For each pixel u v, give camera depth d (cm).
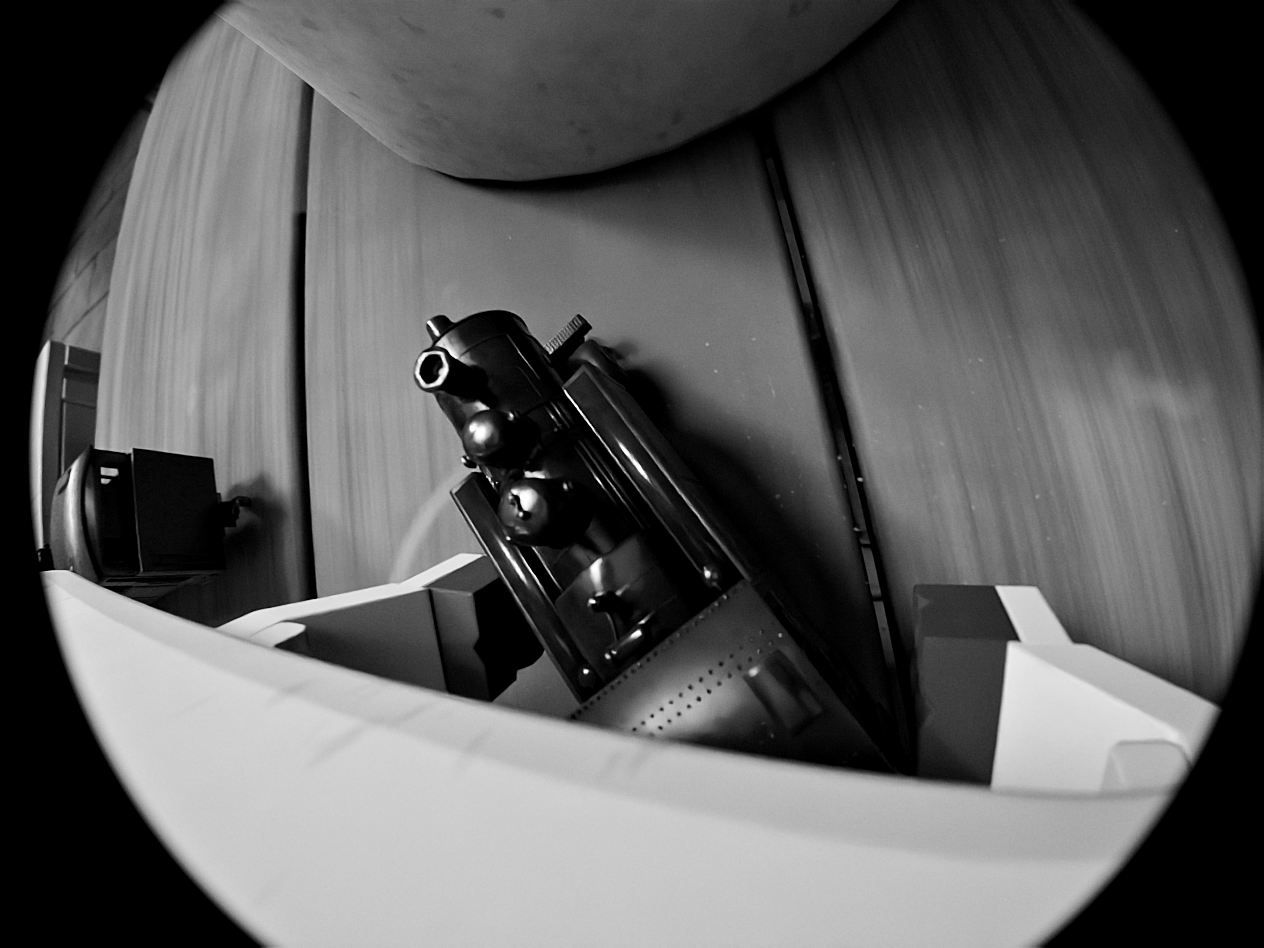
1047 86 9.1
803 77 10.1
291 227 15.4
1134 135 8.4
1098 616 8.0
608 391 7.7
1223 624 7.2
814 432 9.8
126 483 11.3
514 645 8.7
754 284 10.5
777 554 9.8
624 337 11.3
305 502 14.0
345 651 7.2
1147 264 8.2
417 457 12.6
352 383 13.6
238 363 15.4
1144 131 8.4
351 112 11.1
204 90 19.3
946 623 5.6
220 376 15.6
